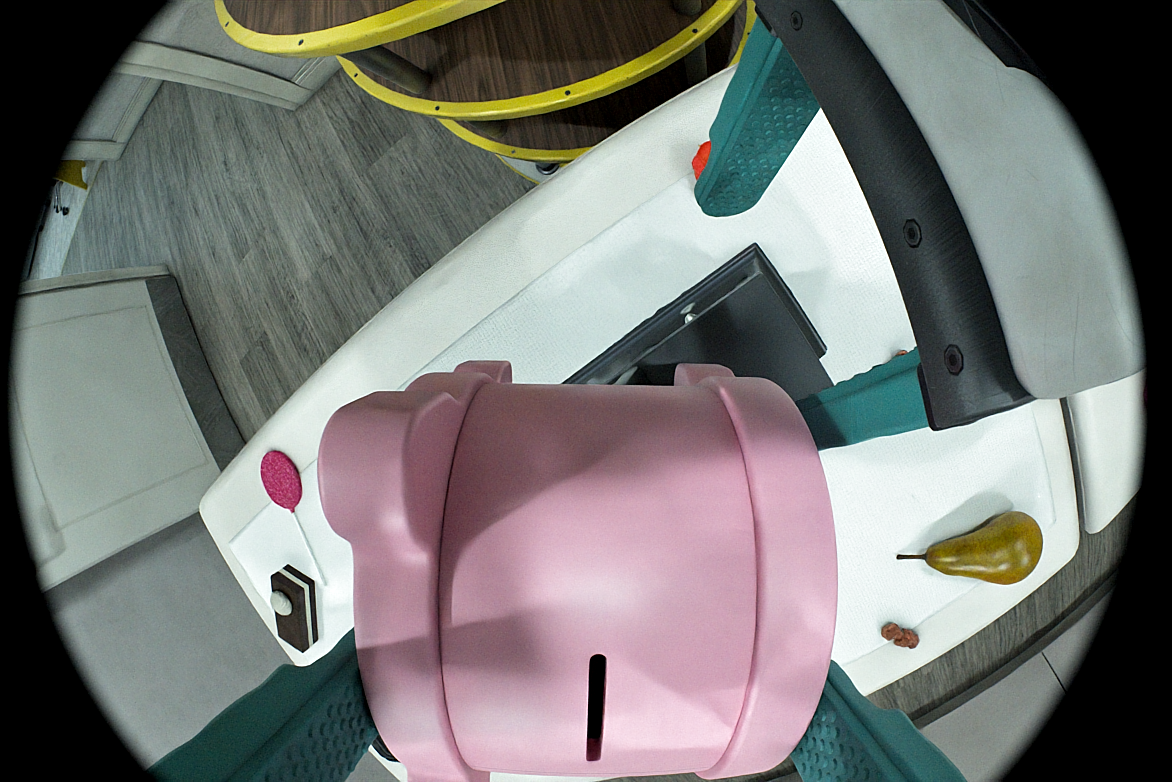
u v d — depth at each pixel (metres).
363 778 1.380
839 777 0.072
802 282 0.394
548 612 0.094
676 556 0.098
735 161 0.154
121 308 1.238
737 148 0.146
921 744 0.063
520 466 0.109
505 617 0.094
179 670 1.048
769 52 0.105
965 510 0.387
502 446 0.113
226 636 1.289
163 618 1.101
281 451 0.574
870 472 0.408
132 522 1.006
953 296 0.060
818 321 0.397
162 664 1.002
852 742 0.073
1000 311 0.051
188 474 1.279
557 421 0.120
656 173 0.406
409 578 0.093
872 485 0.410
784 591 0.092
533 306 0.456
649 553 0.098
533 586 0.096
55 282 0.985
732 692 0.092
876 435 0.103
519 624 0.094
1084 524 0.359
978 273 0.054
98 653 0.801
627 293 0.433
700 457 0.111
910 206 0.065
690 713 0.093
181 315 1.506
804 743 0.092
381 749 0.436
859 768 0.067
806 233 0.385
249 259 1.409
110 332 1.164
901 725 0.072
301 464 0.568
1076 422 0.343
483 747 0.097
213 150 1.384
